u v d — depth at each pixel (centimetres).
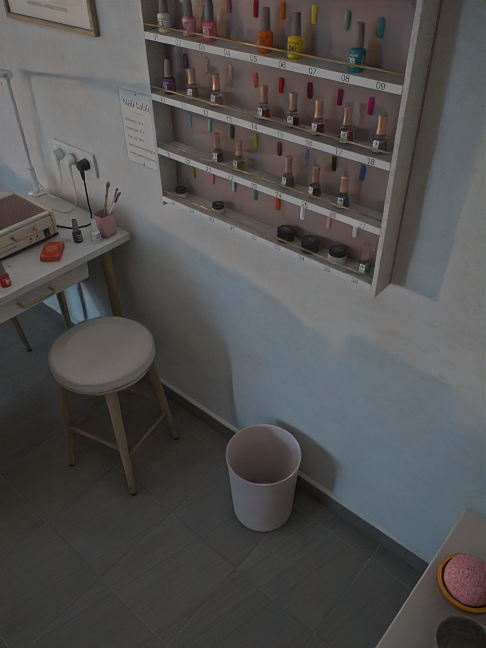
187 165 155.5
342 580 175.2
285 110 124.6
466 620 77.9
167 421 211.4
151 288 203.4
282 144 129.8
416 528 168.8
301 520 191.3
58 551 183.9
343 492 185.4
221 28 125.3
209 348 197.1
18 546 185.5
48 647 161.4
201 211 151.9
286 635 162.9
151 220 182.3
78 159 191.5
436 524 161.7
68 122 186.6
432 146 107.5
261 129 123.6
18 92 198.4
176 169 159.3
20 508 196.5
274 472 198.4
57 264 176.9
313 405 173.0
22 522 192.3
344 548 183.3
